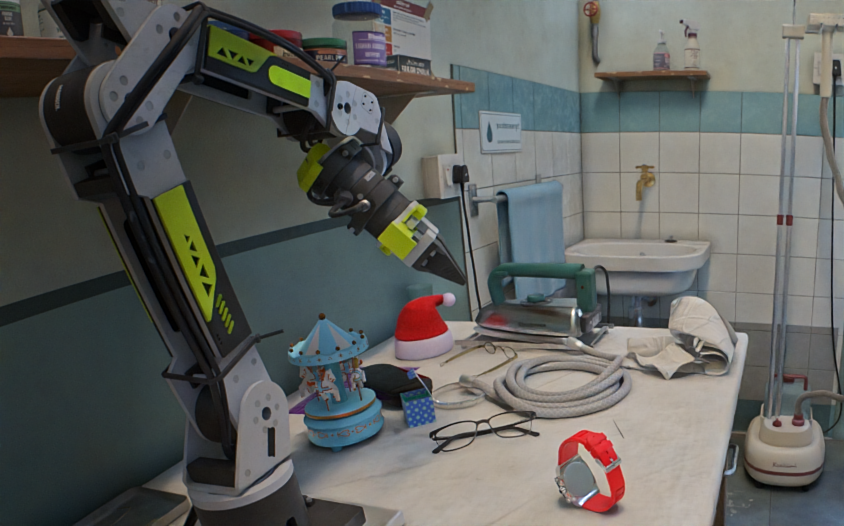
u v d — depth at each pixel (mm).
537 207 1620
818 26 1594
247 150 713
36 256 437
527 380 918
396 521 545
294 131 494
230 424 414
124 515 518
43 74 337
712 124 2087
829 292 2304
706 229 2249
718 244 2268
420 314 984
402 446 707
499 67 1454
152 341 598
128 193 294
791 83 2009
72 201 468
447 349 1030
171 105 514
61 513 480
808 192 2157
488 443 724
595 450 566
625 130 2120
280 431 458
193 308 364
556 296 2061
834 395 2010
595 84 2065
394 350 1042
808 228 2211
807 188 2151
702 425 789
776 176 2144
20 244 417
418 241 573
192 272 351
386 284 1106
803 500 2123
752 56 1981
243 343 414
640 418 803
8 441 420
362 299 1034
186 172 616
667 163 2159
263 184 755
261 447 435
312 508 519
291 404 810
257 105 447
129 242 337
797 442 2108
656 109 2080
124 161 277
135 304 568
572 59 1970
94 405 522
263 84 392
